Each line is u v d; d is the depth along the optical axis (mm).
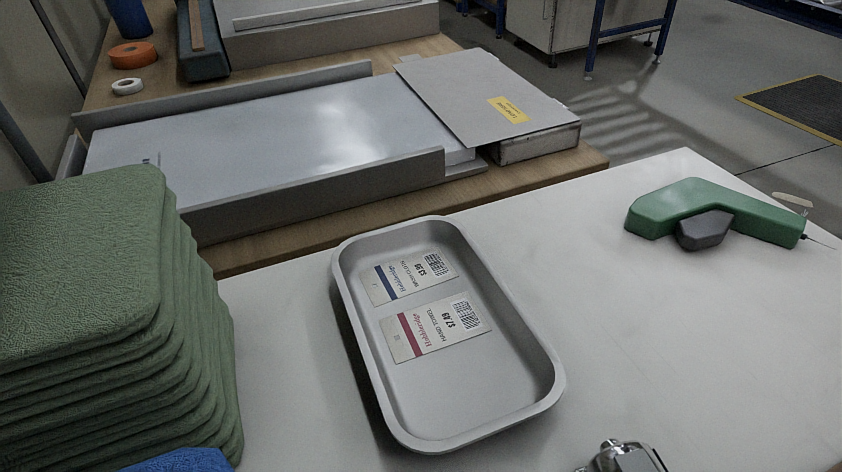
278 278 502
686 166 615
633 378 394
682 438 356
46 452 282
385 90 846
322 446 365
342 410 386
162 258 305
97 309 250
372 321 447
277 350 433
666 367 400
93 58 1253
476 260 471
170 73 1045
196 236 587
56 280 267
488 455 353
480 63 891
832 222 1859
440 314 448
